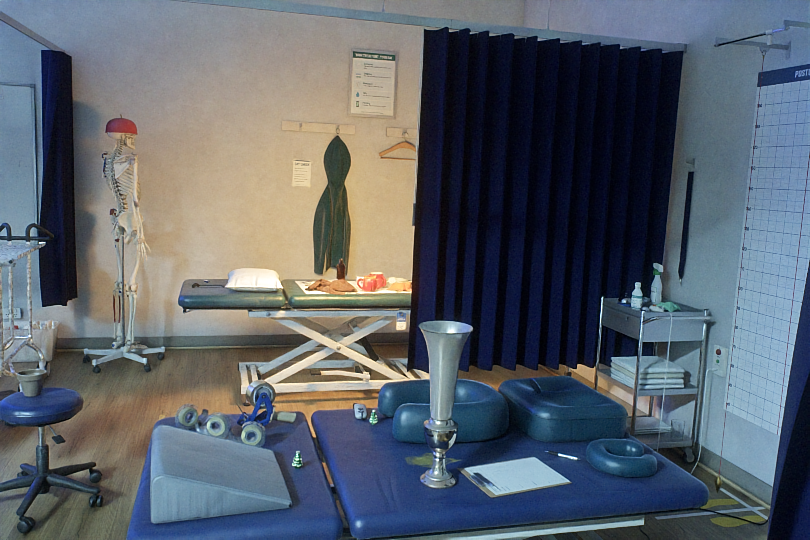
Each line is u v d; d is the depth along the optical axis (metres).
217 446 2.340
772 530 1.838
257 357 5.603
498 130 3.741
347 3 5.736
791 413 1.660
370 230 6.041
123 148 5.448
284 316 4.438
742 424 3.541
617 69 3.839
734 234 3.608
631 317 3.712
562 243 3.909
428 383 3.006
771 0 3.381
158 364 5.285
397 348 6.091
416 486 2.323
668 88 4.004
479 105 3.677
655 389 3.794
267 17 5.591
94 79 5.331
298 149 5.792
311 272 5.958
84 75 5.309
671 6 4.128
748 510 3.317
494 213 3.790
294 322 4.525
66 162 5.145
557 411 2.743
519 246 3.839
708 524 3.163
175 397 4.557
